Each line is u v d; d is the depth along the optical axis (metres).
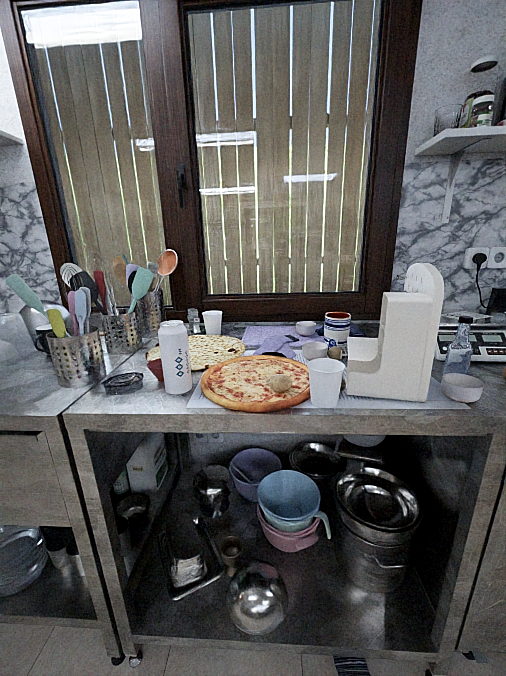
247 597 0.889
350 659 0.920
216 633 0.874
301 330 1.095
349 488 1.090
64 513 0.750
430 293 0.583
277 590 0.914
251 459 1.434
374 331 1.164
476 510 0.662
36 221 1.250
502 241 1.160
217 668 0.918
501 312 1.151
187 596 0.969
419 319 0.582
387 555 0.908
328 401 0.629
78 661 0.944
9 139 1.107
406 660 0.834
